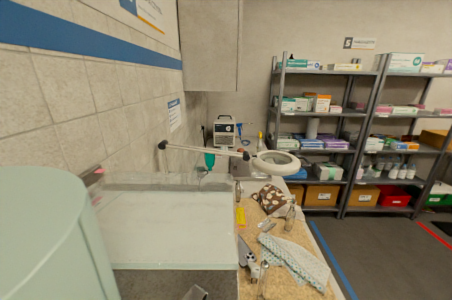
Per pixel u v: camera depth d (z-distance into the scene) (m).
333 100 2.159
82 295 0.090
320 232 2.036
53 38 0.284
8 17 0.226
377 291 1.477
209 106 2.168
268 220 0.932
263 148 1.910
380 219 2.250
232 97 2.134
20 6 0.239
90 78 0.361
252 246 0.788
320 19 1.869
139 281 0.207
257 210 1.004
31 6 0.253
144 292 0.197
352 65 1.649
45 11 0.272
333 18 1.867
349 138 2.172
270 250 0.759
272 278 0.663
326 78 2.072
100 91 0.390
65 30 0.304
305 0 1.811
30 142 0.254
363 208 2.220
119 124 0.459
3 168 0.136
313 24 1.884
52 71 0.284
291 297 0.607
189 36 0.983
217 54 1.015
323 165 2.155
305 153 2.398
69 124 0.316
